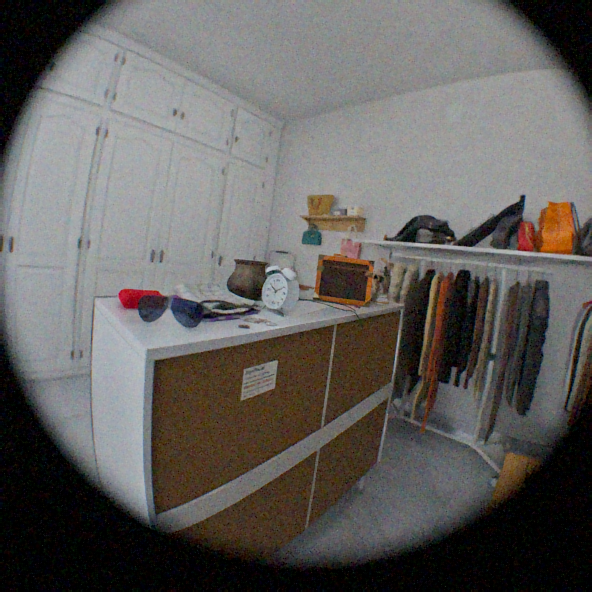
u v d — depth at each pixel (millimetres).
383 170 2463
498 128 1890
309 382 792
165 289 2419
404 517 1099
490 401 1772
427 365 1660
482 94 1968
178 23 1782
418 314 1653
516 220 1472
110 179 2003
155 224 2303
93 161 1907
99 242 1980
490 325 1582
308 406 799
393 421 1964
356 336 981
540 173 1705
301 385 765
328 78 2336
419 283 1890
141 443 433
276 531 736
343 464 1010
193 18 1733
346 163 2721
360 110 2669
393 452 1602
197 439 523
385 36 1753
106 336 594
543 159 1695
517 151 1803
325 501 939
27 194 1584
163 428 467
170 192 2377
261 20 1734
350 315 920
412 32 1674
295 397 749
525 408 1234
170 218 2399
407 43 1784
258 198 3140
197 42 1994
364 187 2571
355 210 2448
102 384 607
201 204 2617
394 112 2437
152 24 1783
